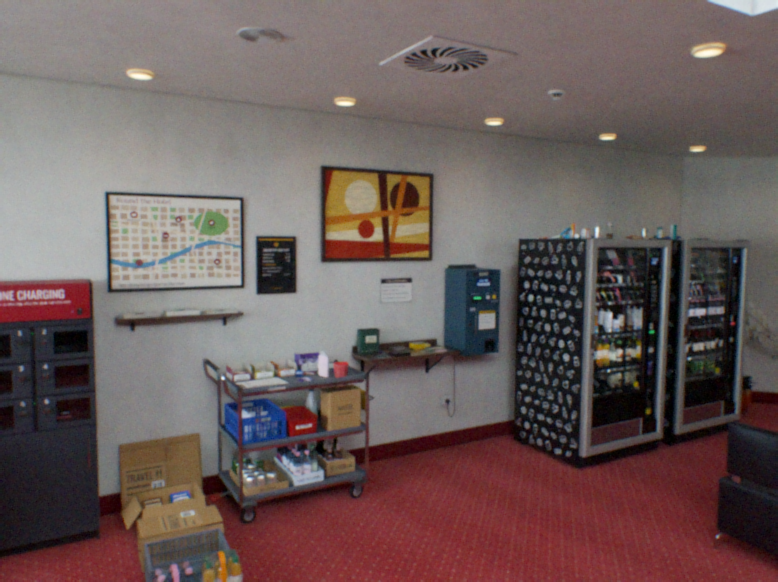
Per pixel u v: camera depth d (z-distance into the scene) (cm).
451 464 481.1
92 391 349.9
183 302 404.1
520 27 264.3
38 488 338.6
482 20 256.2
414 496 420.6
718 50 286.2
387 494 423.6
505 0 234.6
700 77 342.2
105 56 312.0
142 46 295.1
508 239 540.8
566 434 478.7
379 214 471.9
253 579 316.7
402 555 342.0
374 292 476.4
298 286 444.1
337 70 334.3
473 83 359.6
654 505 409.6
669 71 330.7
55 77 354.2
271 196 428.9
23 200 354.4
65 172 364.1
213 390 418.5
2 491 330.0
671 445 530.4
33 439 335.6
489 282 494.9
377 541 357.6
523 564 333.6
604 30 267.1
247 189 420.0
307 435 392.4
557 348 484.3
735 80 347.9
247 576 319.5
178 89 380.4
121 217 380.7
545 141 554.1
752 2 247.0
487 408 543.1
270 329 435.8
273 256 432.2
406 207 483.7
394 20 257.1
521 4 238.5
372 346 462.3
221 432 404.7
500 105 417.8
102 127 372.2
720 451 516.3
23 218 355.0
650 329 500.3
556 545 354.7
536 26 262.9
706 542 359.8
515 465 480.2
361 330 467.8
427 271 499.9
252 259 425.4
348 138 455.4
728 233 668.7
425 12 247.8
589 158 584.0
